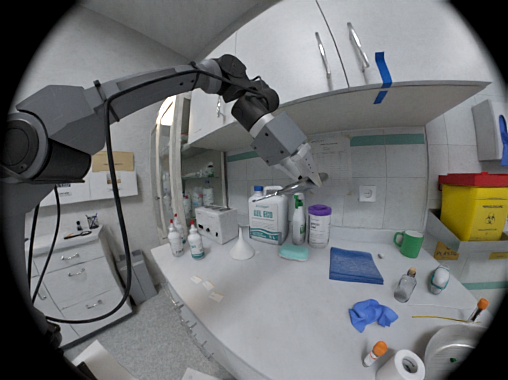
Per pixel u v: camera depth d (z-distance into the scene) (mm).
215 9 620
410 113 246
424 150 300
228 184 931
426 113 214
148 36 677
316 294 258
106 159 673
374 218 447
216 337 157
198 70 114
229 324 188
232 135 571
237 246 468
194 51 1102
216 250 506
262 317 208
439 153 261
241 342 150
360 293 225
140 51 684
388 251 353
